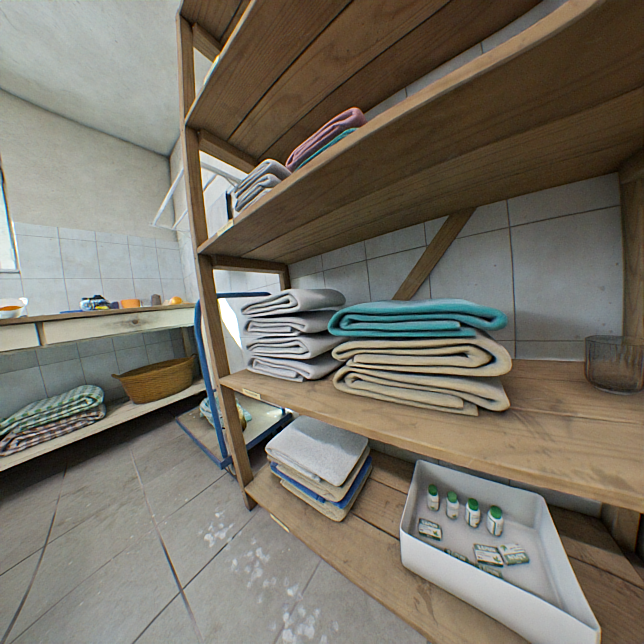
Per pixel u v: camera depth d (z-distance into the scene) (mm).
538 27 122
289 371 517
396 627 339
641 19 115
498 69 144
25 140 945
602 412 224
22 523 585
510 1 311
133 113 1178
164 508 657
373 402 352
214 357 585
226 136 587
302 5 303
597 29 117
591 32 118
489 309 251
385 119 204
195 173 549
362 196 366
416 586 339
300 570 461
